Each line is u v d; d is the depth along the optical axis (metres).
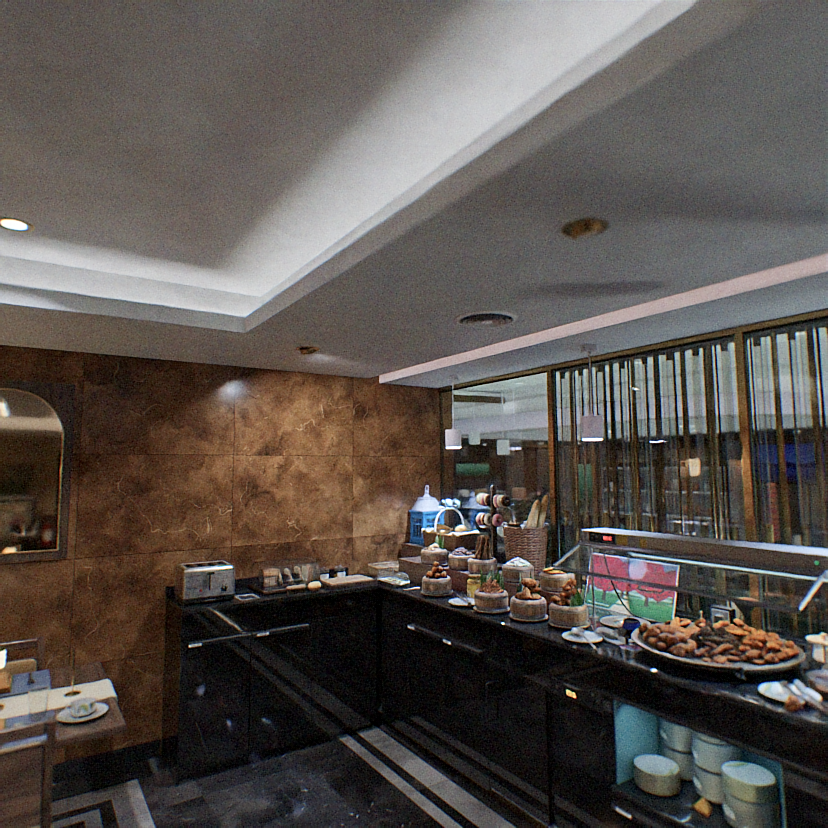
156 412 3.705
